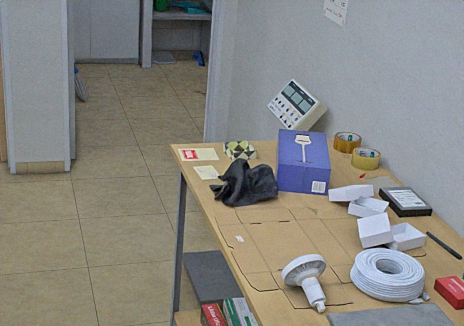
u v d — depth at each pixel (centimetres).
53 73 385.8
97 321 290.9
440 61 212.0
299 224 201.5
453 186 208.3
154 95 541.4
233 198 207.2
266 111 359.3
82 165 420.9
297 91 293.1
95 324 289.0
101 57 594.7
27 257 328.9
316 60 297.4
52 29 375.9
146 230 359.1
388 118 242.3
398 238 198.8
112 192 393.2
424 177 222.6
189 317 271.8
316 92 298.7
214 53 410.2
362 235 191.8
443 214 213.8
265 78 358.6
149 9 581.9
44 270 320.5
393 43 237.2
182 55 643.4
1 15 366.2
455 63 205.0
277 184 219.4
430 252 194.1
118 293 309.1
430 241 199.6
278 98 300.9
